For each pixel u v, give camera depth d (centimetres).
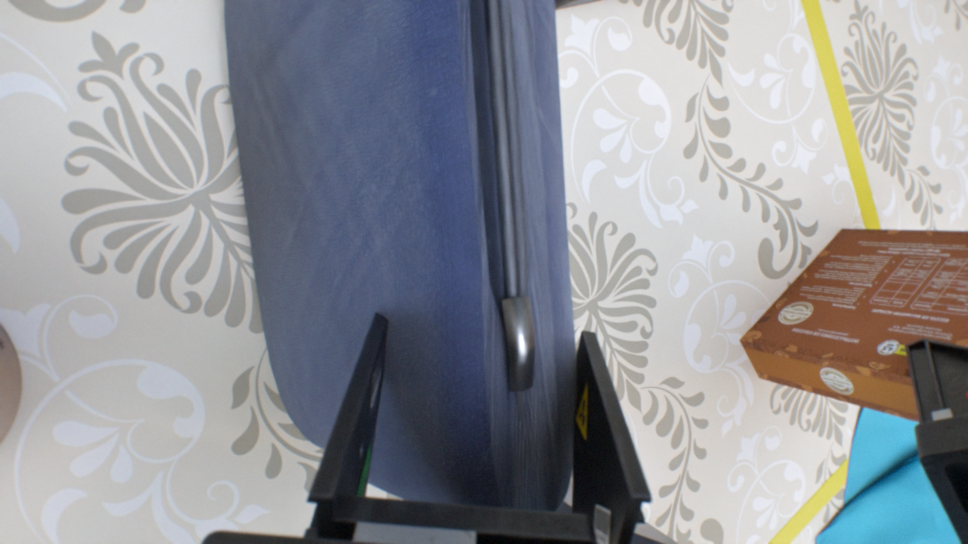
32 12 23.3
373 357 16.2
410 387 17.9
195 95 26.1
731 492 43.6
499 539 12.0
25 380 24.4
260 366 28.5
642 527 31.9
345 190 18.6
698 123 38.8
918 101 49.0
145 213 25.7
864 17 45.1
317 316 21.1
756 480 44.7
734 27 39.4
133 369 26.1
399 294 17.7
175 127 25.9
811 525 48.2
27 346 24.3
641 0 35.9
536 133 16.8
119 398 26.0
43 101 23.7
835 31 43.8
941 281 36.2
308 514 30.2
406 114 16.3
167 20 25.4
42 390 24.7
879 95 46.7
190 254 26.7
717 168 39.9
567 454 18.7
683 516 41.7
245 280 27.8
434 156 16.0
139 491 26.7
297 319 22.5
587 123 35.1
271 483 29.2
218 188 26.9
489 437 17.1
